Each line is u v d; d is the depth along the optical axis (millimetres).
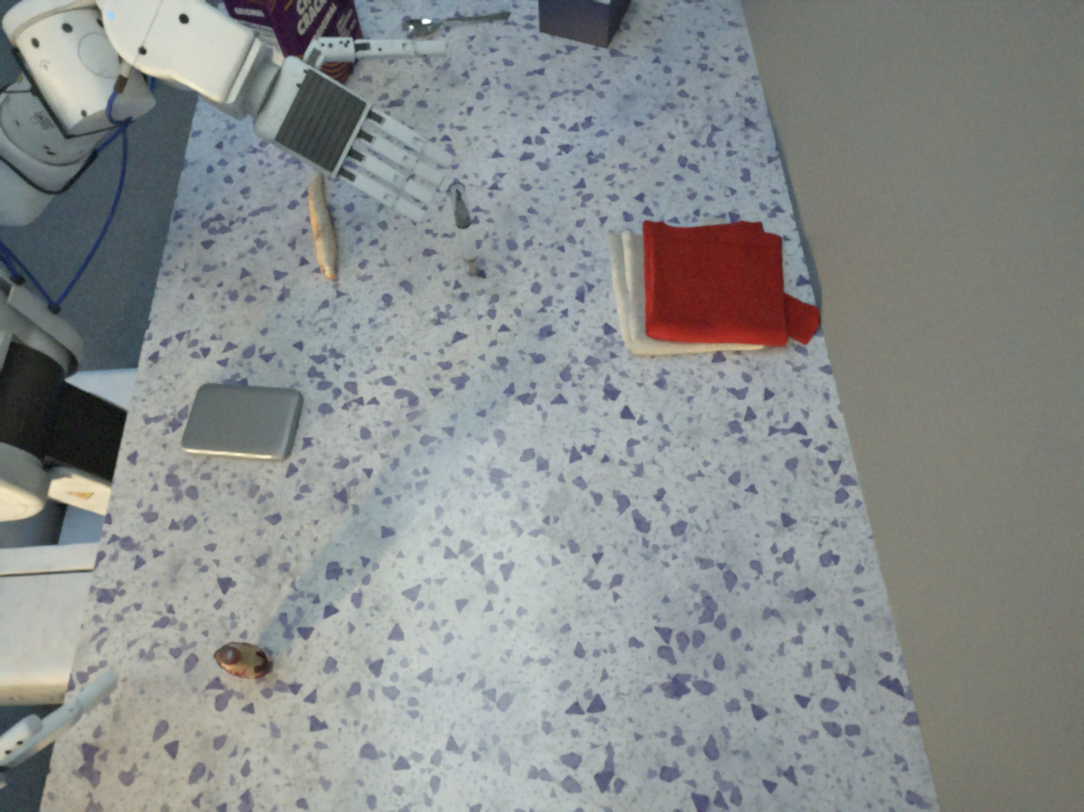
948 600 565
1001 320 481
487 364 790
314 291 840
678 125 929
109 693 608
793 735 622
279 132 669
